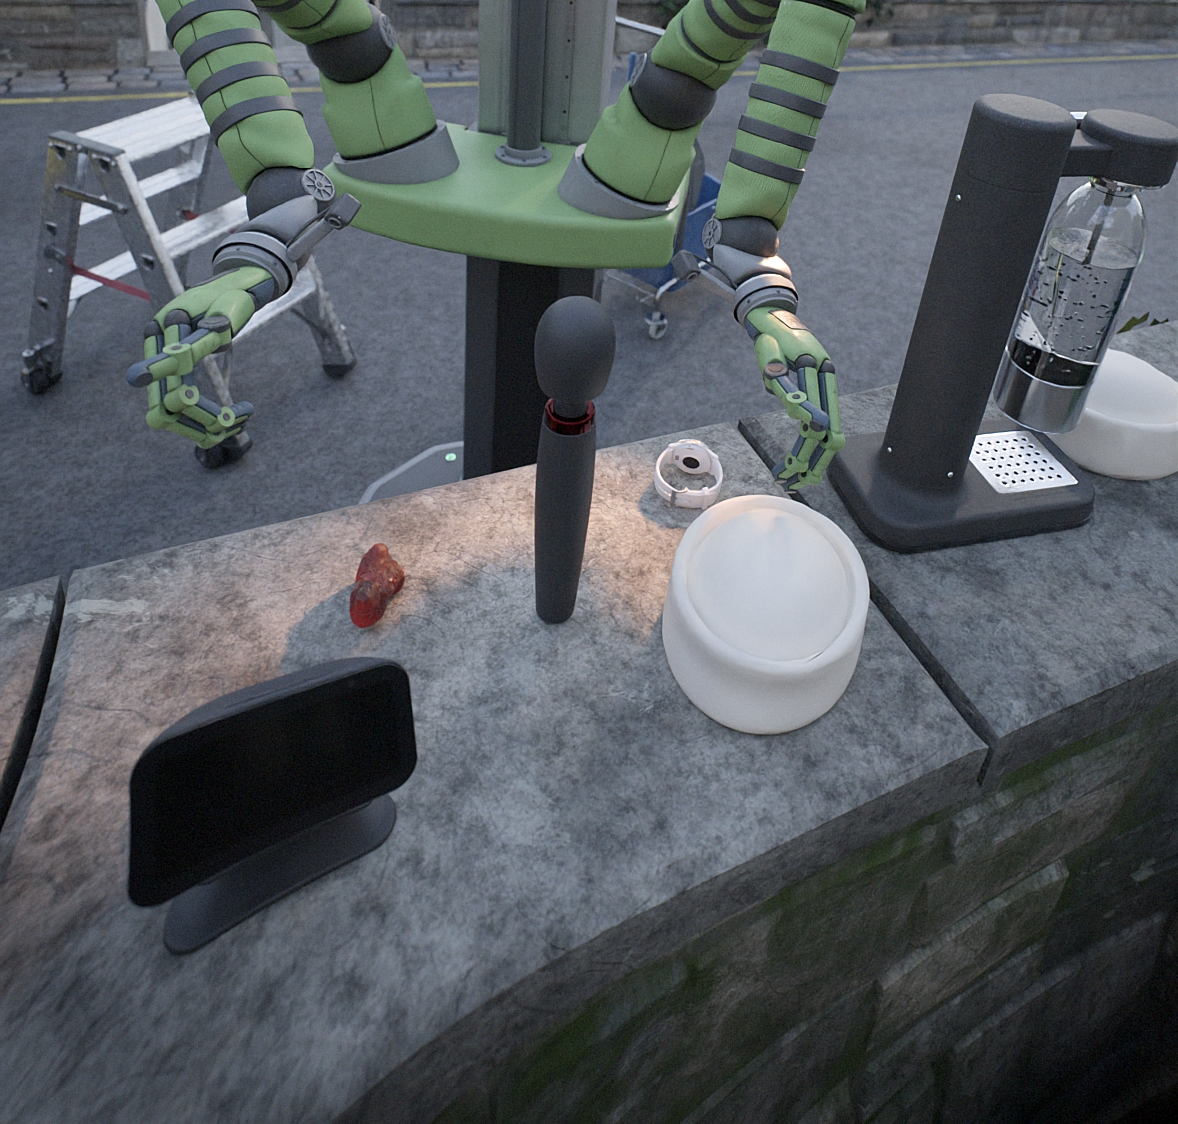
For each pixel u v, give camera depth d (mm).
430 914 563
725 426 1022
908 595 827
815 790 655
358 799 544
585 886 584
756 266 865
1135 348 1268
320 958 545
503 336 1666
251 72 793
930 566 862
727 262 877
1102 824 963
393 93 1261
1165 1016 1280
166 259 2034
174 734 496
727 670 668
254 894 564
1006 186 750
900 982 880
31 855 592
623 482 924
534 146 1390
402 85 1270
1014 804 830
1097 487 991
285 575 780
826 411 755
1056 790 859
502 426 1755
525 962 554
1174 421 1007
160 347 631
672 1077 749
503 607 771
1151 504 974
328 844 586
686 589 717
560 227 1228
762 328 818
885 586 841
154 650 705
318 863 578
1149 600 851
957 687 757
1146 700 817
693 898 605
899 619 819
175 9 798
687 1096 771
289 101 813
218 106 785
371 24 1238
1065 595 846
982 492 915
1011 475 944
